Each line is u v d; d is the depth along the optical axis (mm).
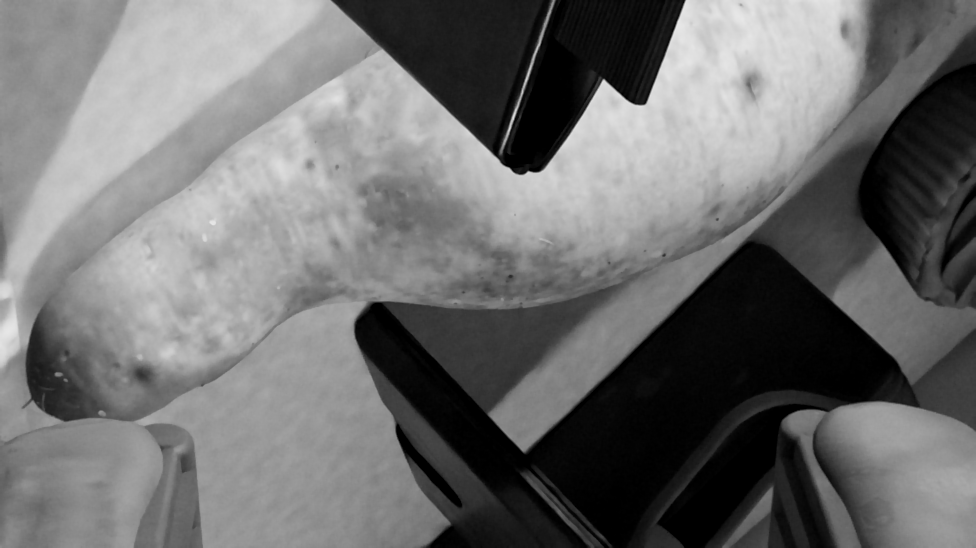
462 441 423
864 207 552
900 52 409
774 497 133
